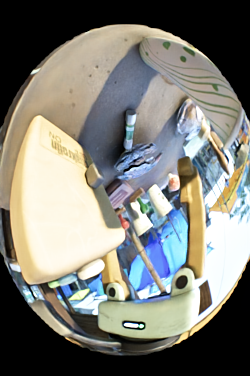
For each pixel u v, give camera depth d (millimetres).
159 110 153
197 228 67
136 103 123
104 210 87
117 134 150
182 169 94
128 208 441
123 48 52
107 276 96
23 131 55
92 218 67
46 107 62
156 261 3927
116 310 56
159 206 430
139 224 409
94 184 84
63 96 67
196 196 79
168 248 4324
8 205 77
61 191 52
